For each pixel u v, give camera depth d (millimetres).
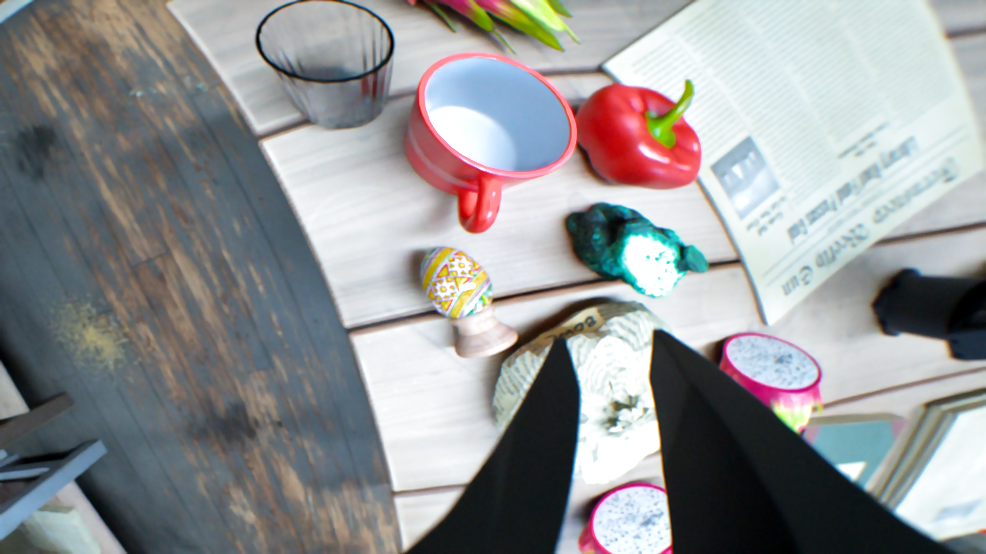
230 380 1232
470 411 273
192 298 1138
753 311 108
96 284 1230
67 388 1512
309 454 1259
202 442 1398
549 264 196
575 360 175
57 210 1135
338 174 225
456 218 210
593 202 157
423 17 125
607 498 238
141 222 1065
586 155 140
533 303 215
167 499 1619
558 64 104
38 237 1213
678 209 118
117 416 1486
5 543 1782
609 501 234
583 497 258
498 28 106
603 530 222
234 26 178
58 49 803
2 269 1337
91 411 1525
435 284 210
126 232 1098
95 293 1249
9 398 1377
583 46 82
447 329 252
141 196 1021
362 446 1171
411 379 281
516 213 189
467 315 212
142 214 1051
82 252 1186
